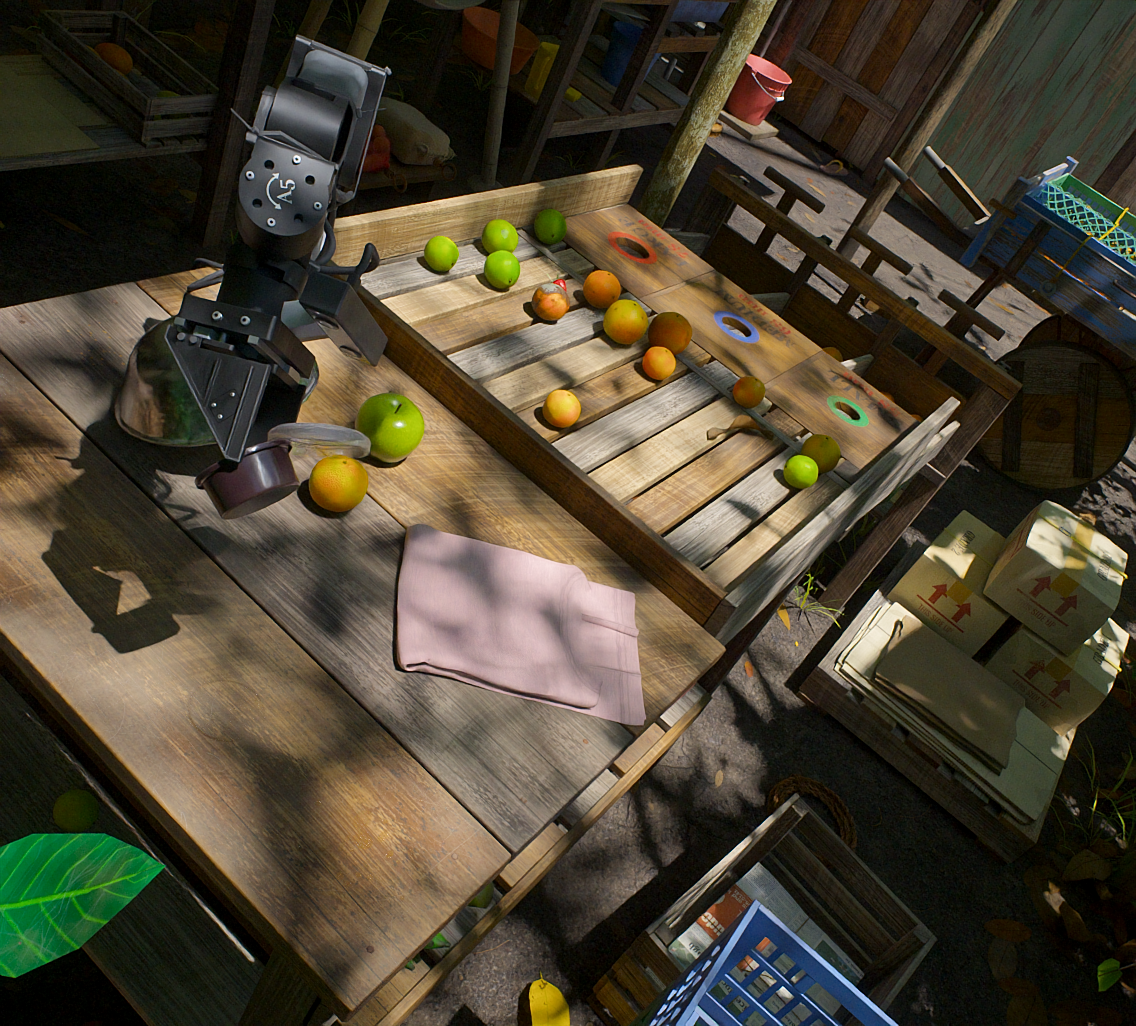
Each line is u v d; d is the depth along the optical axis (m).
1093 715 3.072
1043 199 3.769
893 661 2.575
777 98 5.619
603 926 1.941
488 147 3.790
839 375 2.055
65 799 1.362
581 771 1.078
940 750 2.480
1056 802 2.719
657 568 1.329
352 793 0.955
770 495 1.648
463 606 1.164
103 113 2.708
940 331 2.499
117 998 1.539
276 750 0.955
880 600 2.847
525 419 1.528
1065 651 2.664
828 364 2.070
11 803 1.379
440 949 1.471
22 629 0.939
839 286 4.664
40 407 1.133
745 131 5.630
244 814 0.900
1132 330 3.468
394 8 4.799
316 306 0.761
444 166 3.500
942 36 5.504
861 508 1.801
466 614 1.157
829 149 6.127
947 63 5.553
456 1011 1.723
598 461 1.534
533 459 1.379
